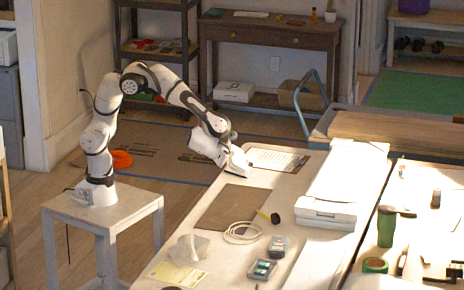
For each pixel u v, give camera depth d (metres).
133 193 4.684
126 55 7.450
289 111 7.592
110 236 4.388
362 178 4.617
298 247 4.201
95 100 4.389
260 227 4.359
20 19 6.281
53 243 4.655
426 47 8.660
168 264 4.071
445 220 4.382
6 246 5.167
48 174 6.653
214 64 7.566
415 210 4.470
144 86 4.270
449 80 8.337
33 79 6.424
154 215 4.688
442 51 8.560
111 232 4.387
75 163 6.795
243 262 4.087
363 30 8.308
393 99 7.927
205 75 7.340
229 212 4.487
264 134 7.278
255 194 4.654
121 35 7.617
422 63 8.743
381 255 4.102
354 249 4.204
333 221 4.329
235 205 4.550
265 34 7.072
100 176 4.510
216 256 4.132
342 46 7.280
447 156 5.140
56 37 6.599
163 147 7.063
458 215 4.425
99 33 7.234
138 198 4.636
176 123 7.473
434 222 4.365
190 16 7.552
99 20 7.205
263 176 4.841
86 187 4.557
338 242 4.201
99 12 7.188
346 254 4.146
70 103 6.926
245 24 7.066
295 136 7.244
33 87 6.447
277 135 7.261
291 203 4.576
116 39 7.421
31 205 6.235
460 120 5.484
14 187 6.471
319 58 7.369
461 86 8.205
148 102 7.566
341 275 3.995
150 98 7.565
